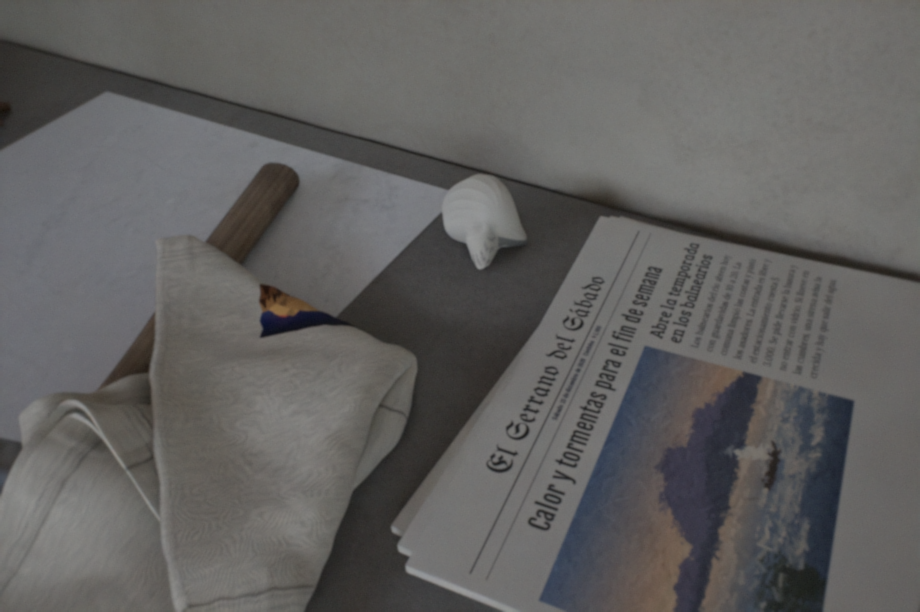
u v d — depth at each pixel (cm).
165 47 77.6
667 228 58.3
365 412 42.7
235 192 64.9
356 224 60.8
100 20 80.4
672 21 50.5
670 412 43.5
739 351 46.5
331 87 69.3
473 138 64.5
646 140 56.5
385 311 53.5
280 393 45.0
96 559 39.3
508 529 38.8
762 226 55.8
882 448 41.0
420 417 46.6
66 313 55.1
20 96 80.0
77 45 84.9
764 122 51.3
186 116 74.8
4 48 88.9
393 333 51.9
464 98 62.6
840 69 47.1
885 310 48.2
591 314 49.5
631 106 55.5
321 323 49.7
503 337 51.0
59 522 40.0
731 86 51.1
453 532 38.8
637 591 36.1
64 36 85.1
